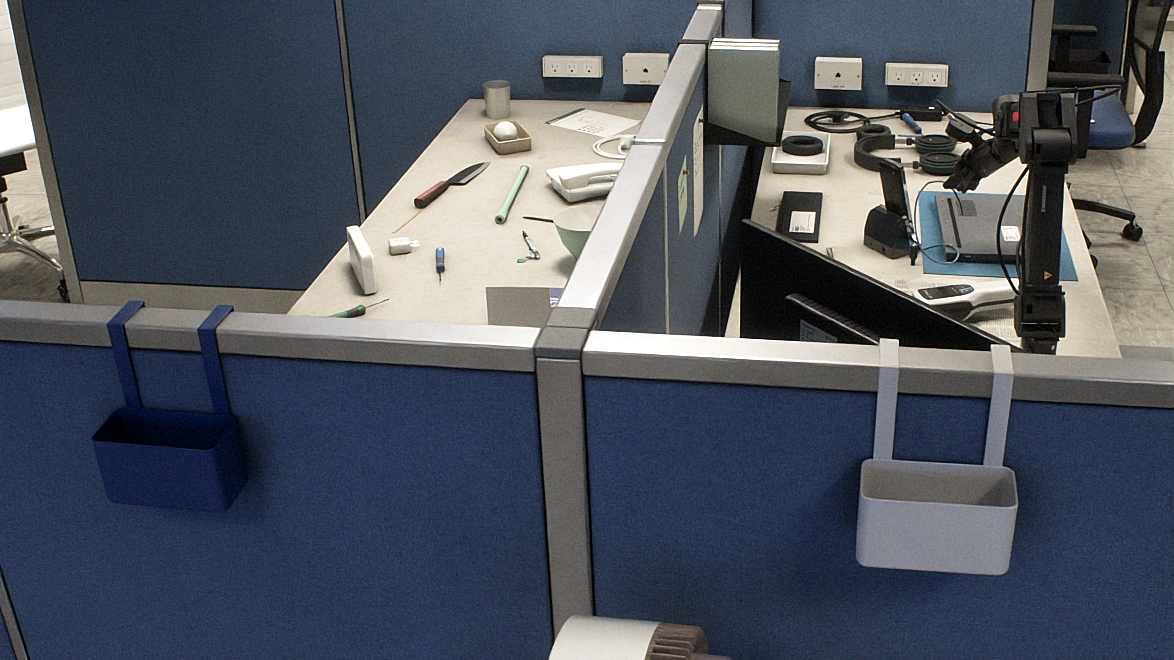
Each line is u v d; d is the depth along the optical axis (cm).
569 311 153.6
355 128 386.9
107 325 155.2
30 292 452.7
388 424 154.9
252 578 169.9
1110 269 436.1
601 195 308.0
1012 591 149.9
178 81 390.2
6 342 160.4
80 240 422.1
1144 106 434.1
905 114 343.2
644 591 159.2
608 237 171.8
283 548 166.6
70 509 170.6
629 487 152.8
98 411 162.2
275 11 374.7
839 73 349.1
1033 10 336.7
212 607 173.7
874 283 169.4
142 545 171.0
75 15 386.3
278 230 407.0
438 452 155.4
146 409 160.0
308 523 164.0
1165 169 513.7
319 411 155.9
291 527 164.8
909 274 266.0
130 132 400.9
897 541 140.5
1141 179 505.1
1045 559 147.2
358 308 258.3
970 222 282.2
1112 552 145.2
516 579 161.9
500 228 293.8
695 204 244.6
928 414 141.6
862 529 140.8
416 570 164.2
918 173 313.8
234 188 403.2
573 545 157.7
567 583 160.5
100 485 167.7
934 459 144.0
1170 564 144.5
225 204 406.3
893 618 154.5
